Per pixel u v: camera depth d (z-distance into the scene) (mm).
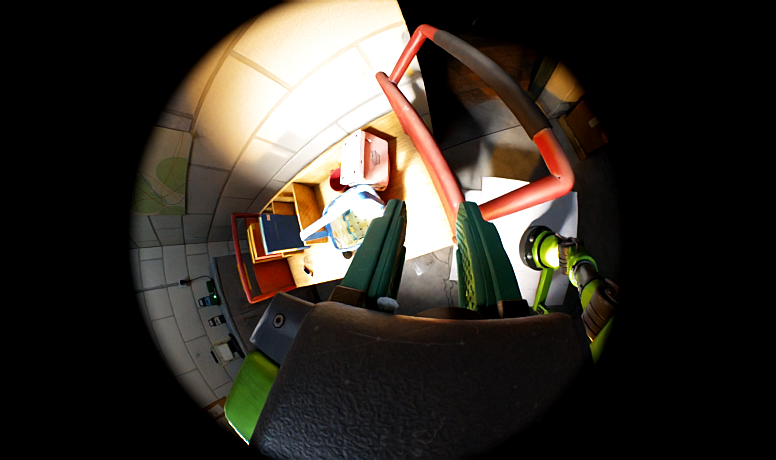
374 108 471
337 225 488
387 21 136
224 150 327
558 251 239
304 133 475
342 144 427
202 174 335
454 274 959
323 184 601
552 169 74
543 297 327
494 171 824
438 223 445
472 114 827
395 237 70
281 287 632
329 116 443
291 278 705
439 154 185
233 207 672
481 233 60
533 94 499
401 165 477
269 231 470
